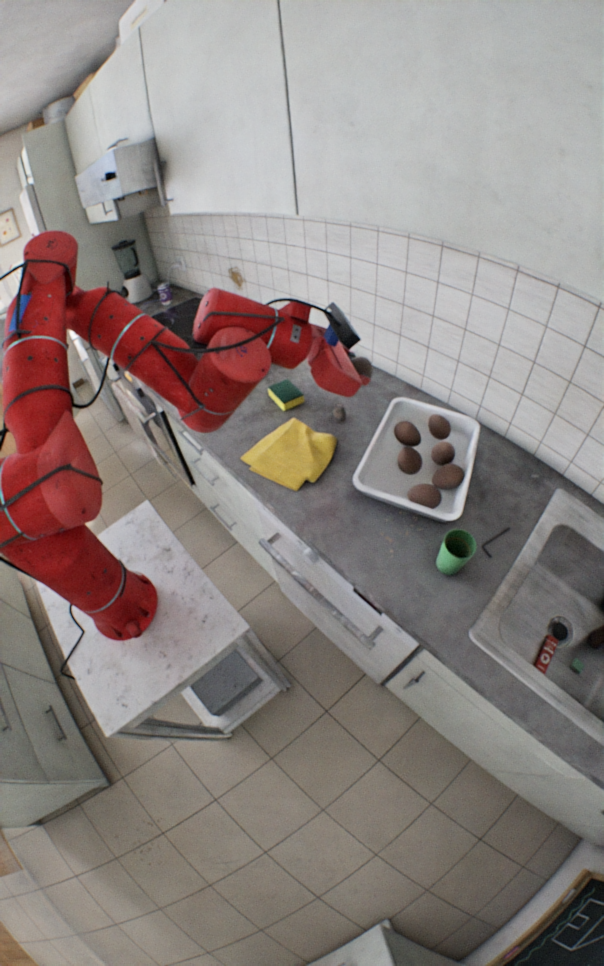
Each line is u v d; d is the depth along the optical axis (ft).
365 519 2.535
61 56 1.752
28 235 6.122
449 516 2.297
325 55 0.929
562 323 1.966
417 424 3.132
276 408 3.405
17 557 1.259
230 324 1.724
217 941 1.765
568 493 2.496
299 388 3.590
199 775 3.576
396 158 1.216
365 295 3.264
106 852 2.619
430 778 3.361
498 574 2.155
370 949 1.335
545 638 2.291
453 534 2.135
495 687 1.689
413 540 2.392
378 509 2.581
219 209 2.361
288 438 3.058
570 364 2.090
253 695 3.905
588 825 1.689
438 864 2.496
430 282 2.638
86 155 3.375
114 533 2.575
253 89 1.329
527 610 2.499
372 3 0.537
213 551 5.836
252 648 2.414
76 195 4.356
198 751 3.800
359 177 1.427
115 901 2.029
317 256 3.377
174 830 3.013
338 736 3.887
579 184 0.737
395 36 0.670
